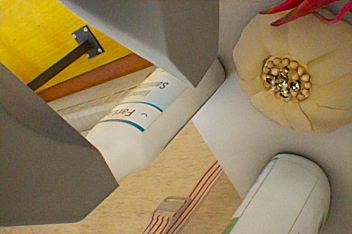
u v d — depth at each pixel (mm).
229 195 751
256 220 326
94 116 1570
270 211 330
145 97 324
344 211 386
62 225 1043
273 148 389
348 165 349
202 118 421
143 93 332
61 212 107
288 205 334
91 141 313
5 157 80
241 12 318
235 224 330
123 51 1672
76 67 1945
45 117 100
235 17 324
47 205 100
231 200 735
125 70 1808
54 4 1746
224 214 712
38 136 83
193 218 753
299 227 331
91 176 107
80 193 109
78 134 104
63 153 92
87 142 102
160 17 93
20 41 2097
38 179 91
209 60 123
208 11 107
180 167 951
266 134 383
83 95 1895
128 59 1749
